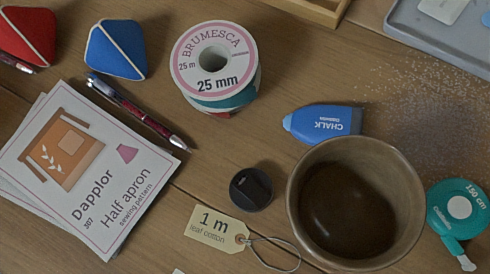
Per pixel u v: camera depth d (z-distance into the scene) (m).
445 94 0.375
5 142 0.409
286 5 0.407
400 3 0.402
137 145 0.382
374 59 0.392
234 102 0.360
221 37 0.362
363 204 0.343
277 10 0.420
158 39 0.425
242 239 0.355
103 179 0.374
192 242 0.360
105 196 0.369
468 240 0.337
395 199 0.315
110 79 0.417
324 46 0.402
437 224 0.330
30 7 0.413
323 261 0.264
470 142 0.360
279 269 0.346
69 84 0.420
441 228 0.329
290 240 0.352
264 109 0.390
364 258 0.298
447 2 0.393
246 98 0.360
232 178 0.360
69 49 0.433
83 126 0.392
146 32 0.429
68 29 0.440
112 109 0.407
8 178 0.387
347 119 0.361
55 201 0.374
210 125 0.391
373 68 0.390
